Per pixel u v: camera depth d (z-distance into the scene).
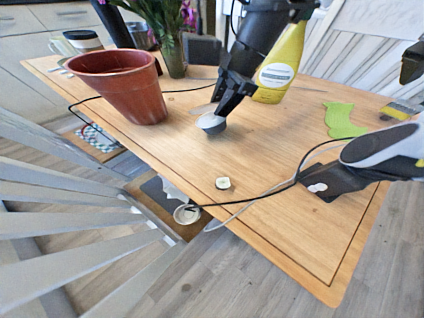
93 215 0.291
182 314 0.640
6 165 0.241
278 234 0.221
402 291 0.703
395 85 0.497
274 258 0.205
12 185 0.222
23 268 0.135
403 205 0.972
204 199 0.256
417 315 0.653
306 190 0.268
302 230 0.225
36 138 0.405
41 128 0.643
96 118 0.389
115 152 0.663
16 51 0.985
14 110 1.179
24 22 0.928
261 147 0.332
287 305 0.664
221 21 0.664
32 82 1.135
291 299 0.677
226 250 0.792
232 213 0.239
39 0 0.900
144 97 0.288
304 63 0.598
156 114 0.346
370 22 0.433
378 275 0.739
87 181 0.398
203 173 0.286
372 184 0.278
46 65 0.586
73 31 0.419
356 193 0.266
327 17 0.466
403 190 1.041
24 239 0.771
